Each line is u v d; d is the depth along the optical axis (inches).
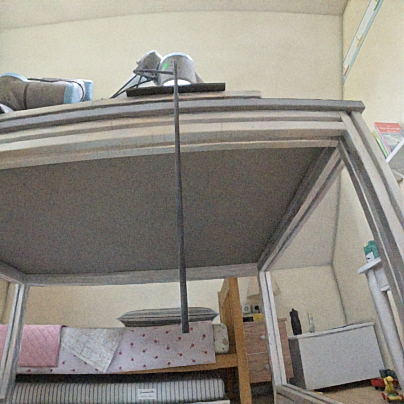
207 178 24.38
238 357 48.76
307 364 64.90
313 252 94.16
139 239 34.99
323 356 65.77
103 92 75.26
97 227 31.10
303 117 17.61
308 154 22.32
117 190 24.82
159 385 48.90
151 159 21.45
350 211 82.32
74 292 89.87
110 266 43.93
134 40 71.72
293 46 74.76
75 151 17.42
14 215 27.08
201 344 49.50
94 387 48.10
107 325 84.84
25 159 17.15
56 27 68.79
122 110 17.09
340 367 64.20
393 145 52.65
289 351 69.09
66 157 17.43
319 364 64.79
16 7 63.46
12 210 26.14
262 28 72.85
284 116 17.51
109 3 65.90
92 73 73.44
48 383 48.40
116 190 24.81
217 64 75.24
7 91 21.84
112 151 17.46
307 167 23.97
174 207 28.45
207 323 51.67
